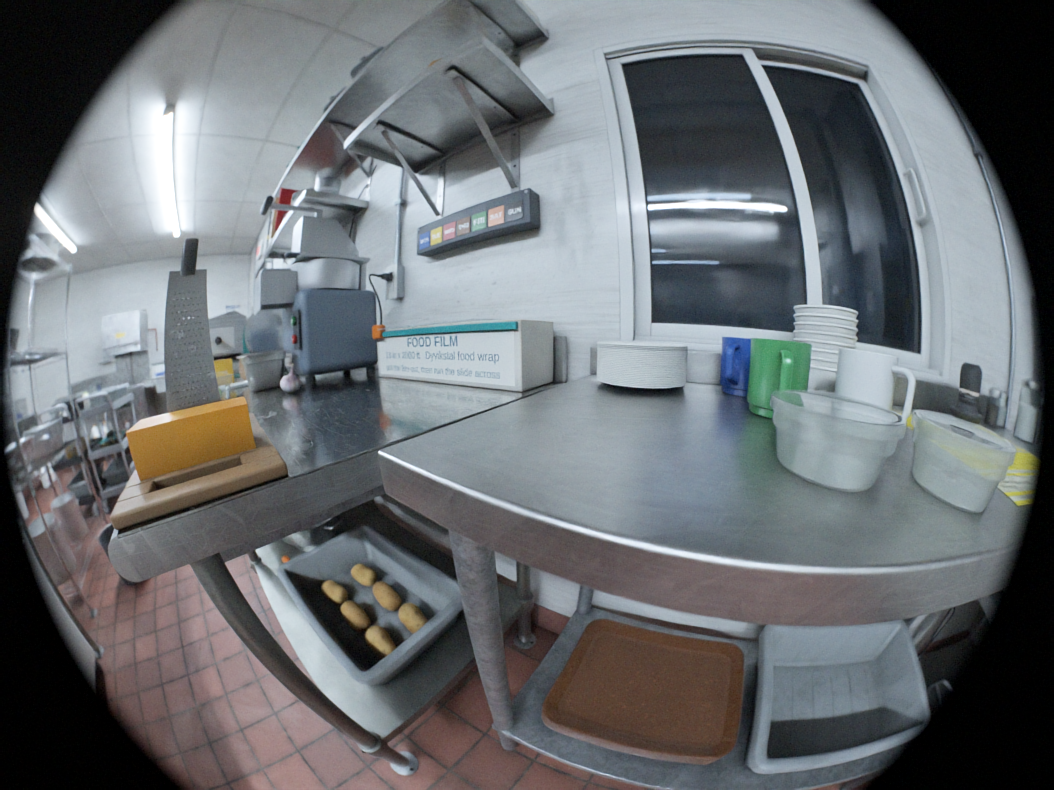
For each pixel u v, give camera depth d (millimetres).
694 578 96
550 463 192
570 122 518
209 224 1787
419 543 984
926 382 192
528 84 423
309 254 621
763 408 264
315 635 497
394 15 515
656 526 118
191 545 106
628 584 114
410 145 654
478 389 566
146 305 1697
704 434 231
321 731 318
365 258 778
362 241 1036
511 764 348
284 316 724
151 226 1061
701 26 244
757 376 269
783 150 308
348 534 812
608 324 586
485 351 560
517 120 575
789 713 184
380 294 1000
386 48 417
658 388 414
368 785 201
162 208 980
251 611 173
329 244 718
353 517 1097
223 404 198
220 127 695
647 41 339
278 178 1662
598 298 587
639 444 219
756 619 80
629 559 112
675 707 310
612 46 389
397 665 411
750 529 102
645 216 515
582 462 192
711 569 92
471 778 295
